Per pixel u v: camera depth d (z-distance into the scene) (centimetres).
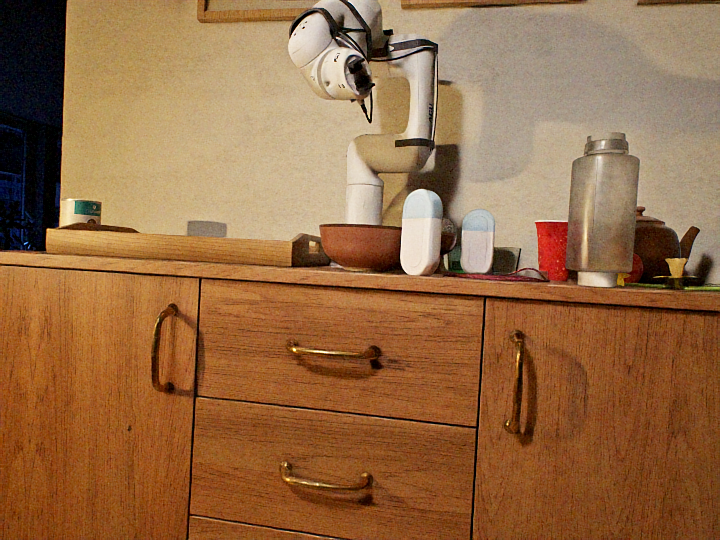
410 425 71.7
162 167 125.7
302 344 74.4
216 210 123.3
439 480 71.0
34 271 82.6
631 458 66.4
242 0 119.9
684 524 65.4
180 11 124.2
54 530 82.7
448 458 70.8
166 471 78.8
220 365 76.9
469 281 68.7
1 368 84.1
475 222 95.7
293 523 75.1
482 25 111.0
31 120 912.2
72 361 81.6
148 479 79.4
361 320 72.8
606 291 65.5
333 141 117.6
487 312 69.5
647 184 105.4
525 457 68.8
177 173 125.0
